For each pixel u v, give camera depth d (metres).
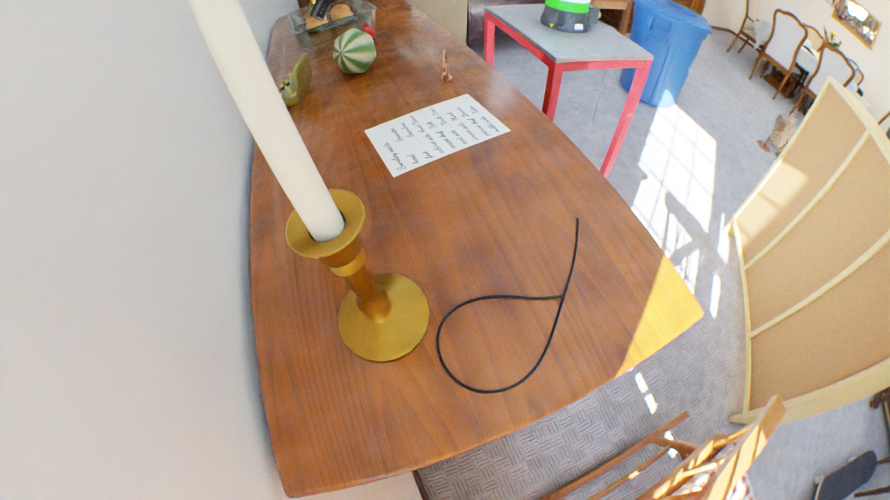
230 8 0.073
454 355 0.288
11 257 0.065
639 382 0.981
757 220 0.983
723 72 2.320
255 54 0.091
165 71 0.262
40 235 0.090
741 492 0.380
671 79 1.637
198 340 0.237
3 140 0.057
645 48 1.597
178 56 0.294
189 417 0.182
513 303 0.311
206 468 0.170
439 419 0.257
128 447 0.110
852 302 0.374
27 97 0.072
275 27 0.932
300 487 0.225
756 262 0.947
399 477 0.699
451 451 0.241
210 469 0.173
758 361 0.772
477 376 0.276
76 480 0.060
